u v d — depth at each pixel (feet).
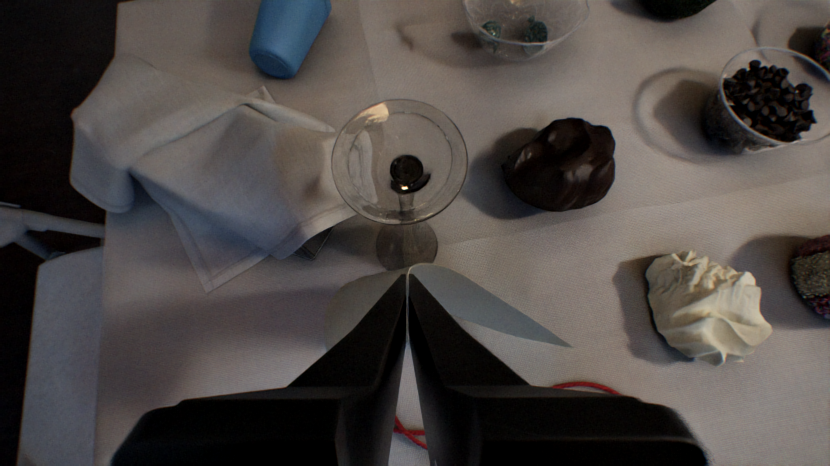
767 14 1.409
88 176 1.048
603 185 1.030
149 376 1.092
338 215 0.890
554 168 1.032
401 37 1.422
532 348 1.087
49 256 2.441
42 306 2.207
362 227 1.207
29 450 1.983
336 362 0.254
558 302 1.123
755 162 1.237
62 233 3.835
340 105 1.342
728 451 0.999
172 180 0.930
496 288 1.140
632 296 1.122
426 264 0.457
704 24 1.403
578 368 1.068
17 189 3.993
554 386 1.046
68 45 4.536
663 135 1.274
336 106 1.342
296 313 1.134
